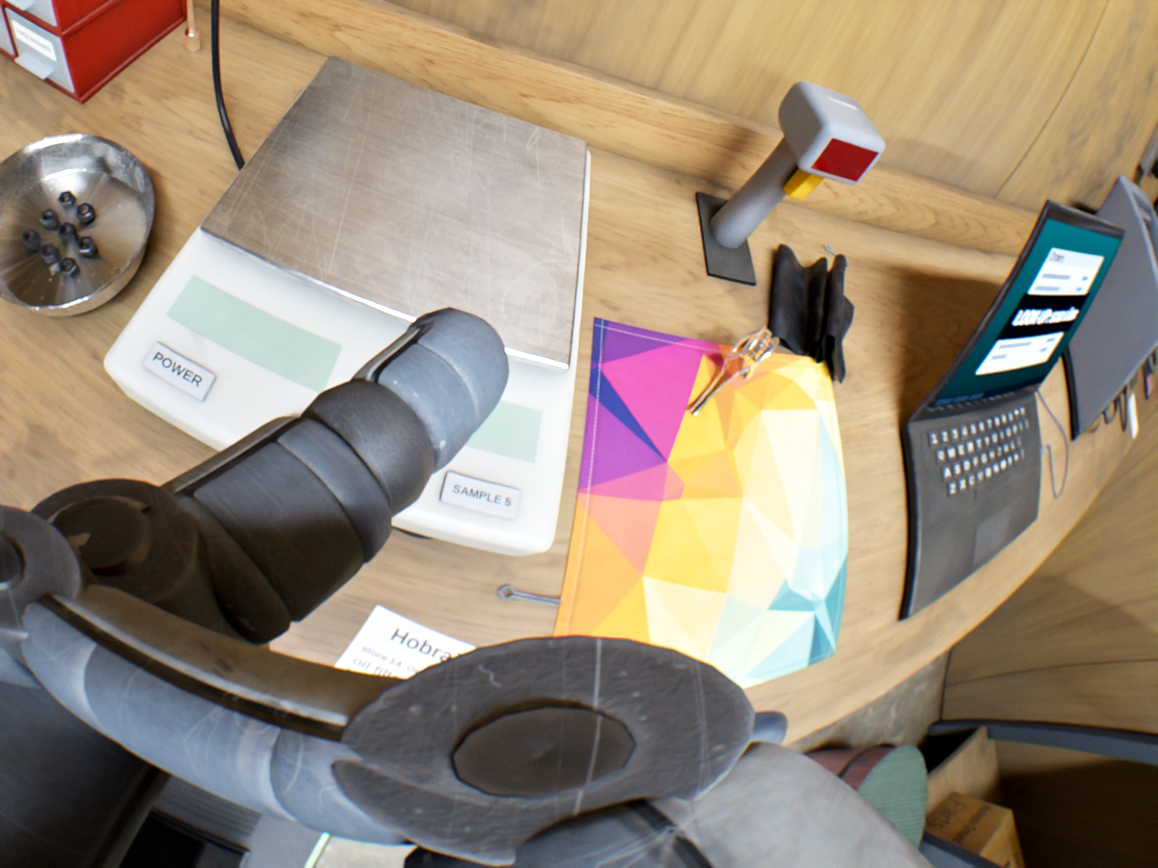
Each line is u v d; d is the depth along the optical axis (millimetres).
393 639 150
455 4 510
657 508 233
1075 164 377
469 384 59
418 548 202
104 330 256
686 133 491
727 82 476
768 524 214
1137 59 270
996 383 233
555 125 524
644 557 203
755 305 382
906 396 292
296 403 217
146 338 219
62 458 176
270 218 293
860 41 418
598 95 495
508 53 497
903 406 283
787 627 133
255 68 511
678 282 396
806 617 135
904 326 363
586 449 267
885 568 145
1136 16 256
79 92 400
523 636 159
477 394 59
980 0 359
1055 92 358
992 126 407
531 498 196
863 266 432
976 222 446
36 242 270
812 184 338
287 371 229
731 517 223
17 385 198
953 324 359
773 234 459
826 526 202
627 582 189
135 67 465
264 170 322
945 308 380
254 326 245
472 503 188
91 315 261
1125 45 280
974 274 424
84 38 393
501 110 531
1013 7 346
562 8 484
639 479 250
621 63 496
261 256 270
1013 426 201
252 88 486
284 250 277
